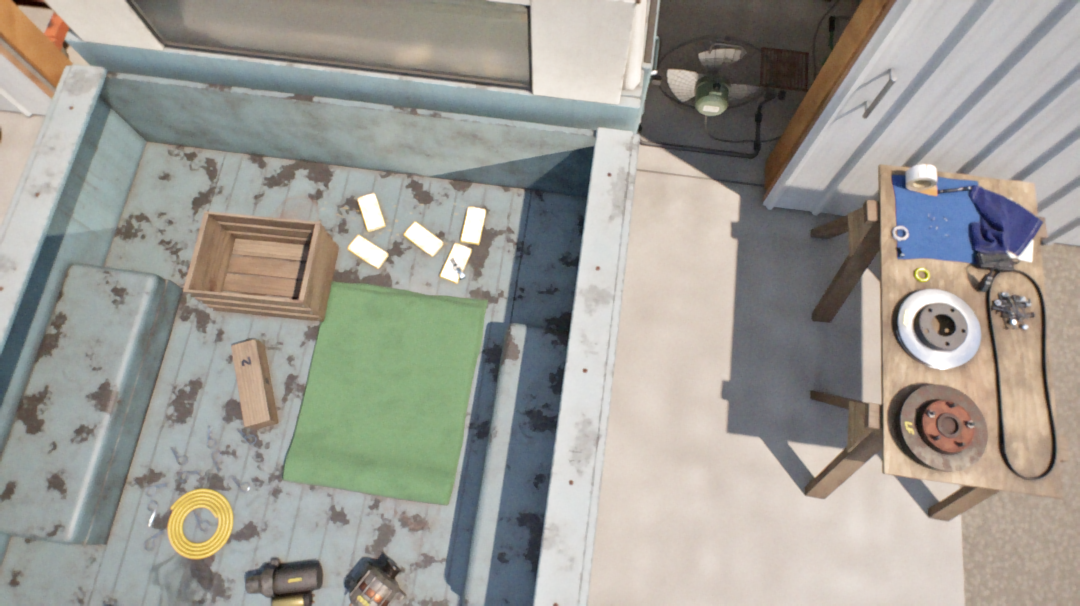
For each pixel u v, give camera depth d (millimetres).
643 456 3209
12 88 3544
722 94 3354
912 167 2757
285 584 2296
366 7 2320
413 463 2467
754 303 3442
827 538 3093
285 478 2455
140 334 2453
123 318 2449
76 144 2329
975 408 2486
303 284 2432
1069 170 2927
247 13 2311
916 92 2583
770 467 3191
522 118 2446
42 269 2408
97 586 2370
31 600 2358
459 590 2360
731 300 3448
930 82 2519
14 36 3340
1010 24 2239
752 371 3334
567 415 2045
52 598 2360
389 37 2283
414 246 2732
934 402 2464
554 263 2707
